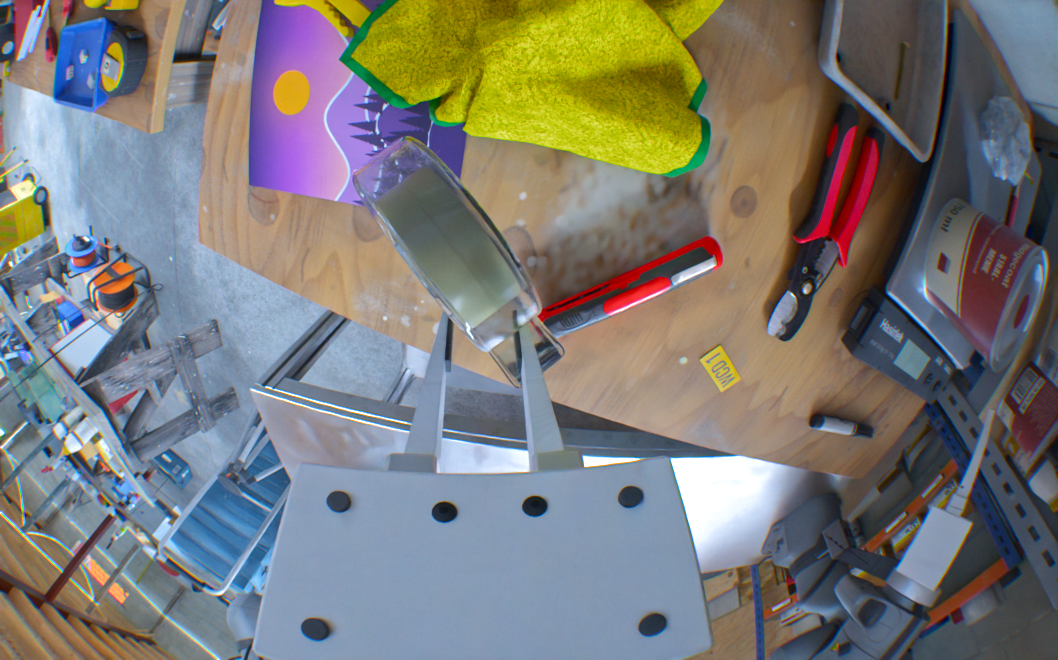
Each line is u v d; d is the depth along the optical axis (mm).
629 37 186
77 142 1577
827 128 199
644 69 204
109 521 2299
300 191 320
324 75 276
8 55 338
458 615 60
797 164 219
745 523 491
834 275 238
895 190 189
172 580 4014
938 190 140
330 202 320
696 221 259
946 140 120
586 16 164
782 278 254
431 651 52
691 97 214
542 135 239
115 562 3538
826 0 150
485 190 287
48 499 2366
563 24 165
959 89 93
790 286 245
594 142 223
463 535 79
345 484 91
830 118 195
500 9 225
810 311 255
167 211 1529
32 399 908
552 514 82
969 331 100
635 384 321
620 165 243
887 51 144
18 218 1643
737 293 269
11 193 1605
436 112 255
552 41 174
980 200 113
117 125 1430
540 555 73
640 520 77
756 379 292
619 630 52
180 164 1407
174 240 1586
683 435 332
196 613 3678
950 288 126
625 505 80
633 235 275
